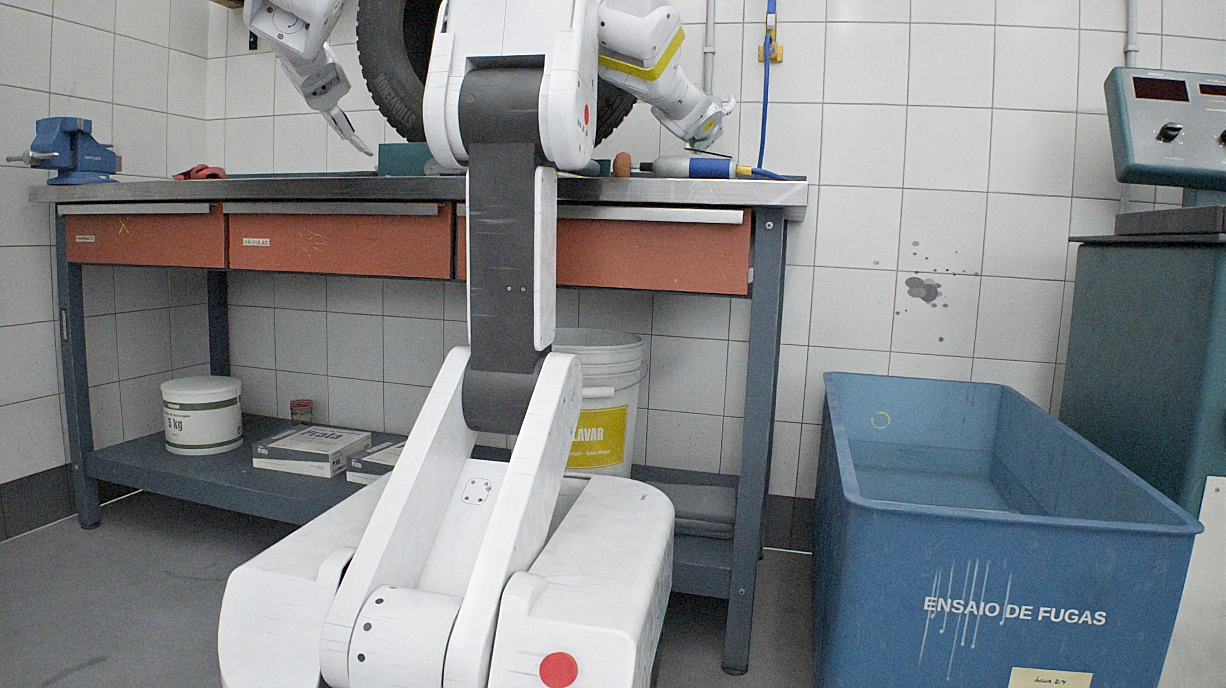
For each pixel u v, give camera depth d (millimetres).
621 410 1489
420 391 2074
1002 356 1643
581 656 747
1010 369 1641
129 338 1962
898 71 1629
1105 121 1514
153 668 1176
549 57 963
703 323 1830
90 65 1743
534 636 763
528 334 1034
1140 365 1102
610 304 1889
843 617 852
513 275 1021
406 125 1441
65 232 1608
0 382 1577
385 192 1298
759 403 1211
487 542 840
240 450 1816
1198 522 739
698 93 1285
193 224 1482
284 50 1062
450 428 1026
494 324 1041
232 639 810
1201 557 921
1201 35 1425
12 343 1605
